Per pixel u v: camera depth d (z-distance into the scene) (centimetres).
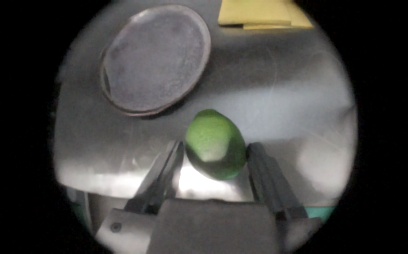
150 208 7.1
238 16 19.6
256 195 9.7
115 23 26.6
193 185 18.9
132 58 22.9
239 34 20.6
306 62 18.1
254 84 19.2
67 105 26.1
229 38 20.9
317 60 17.8
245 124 18.7
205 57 19.4
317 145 16.6
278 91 18.4
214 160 11.1
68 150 24.4
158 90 21.0
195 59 20.4
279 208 6.5
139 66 22.3
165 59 21.5
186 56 20.9
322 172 16.0
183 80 20.3
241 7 19.7
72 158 23.9
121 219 5.2
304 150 16.8
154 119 21.4
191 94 20.8
